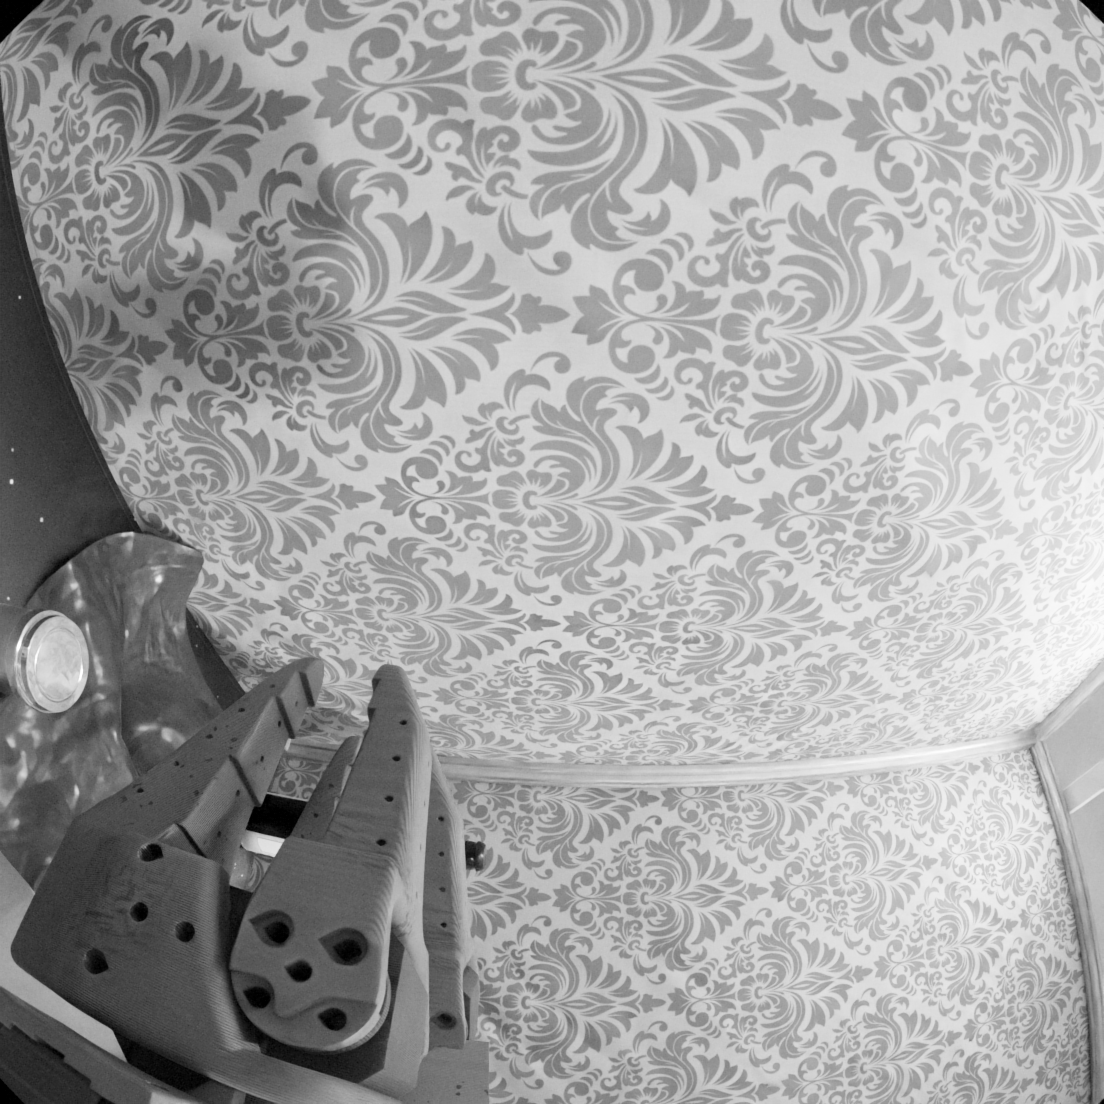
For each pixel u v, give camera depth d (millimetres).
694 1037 376
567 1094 338
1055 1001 309
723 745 536
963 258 195
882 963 406
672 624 396
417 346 252
